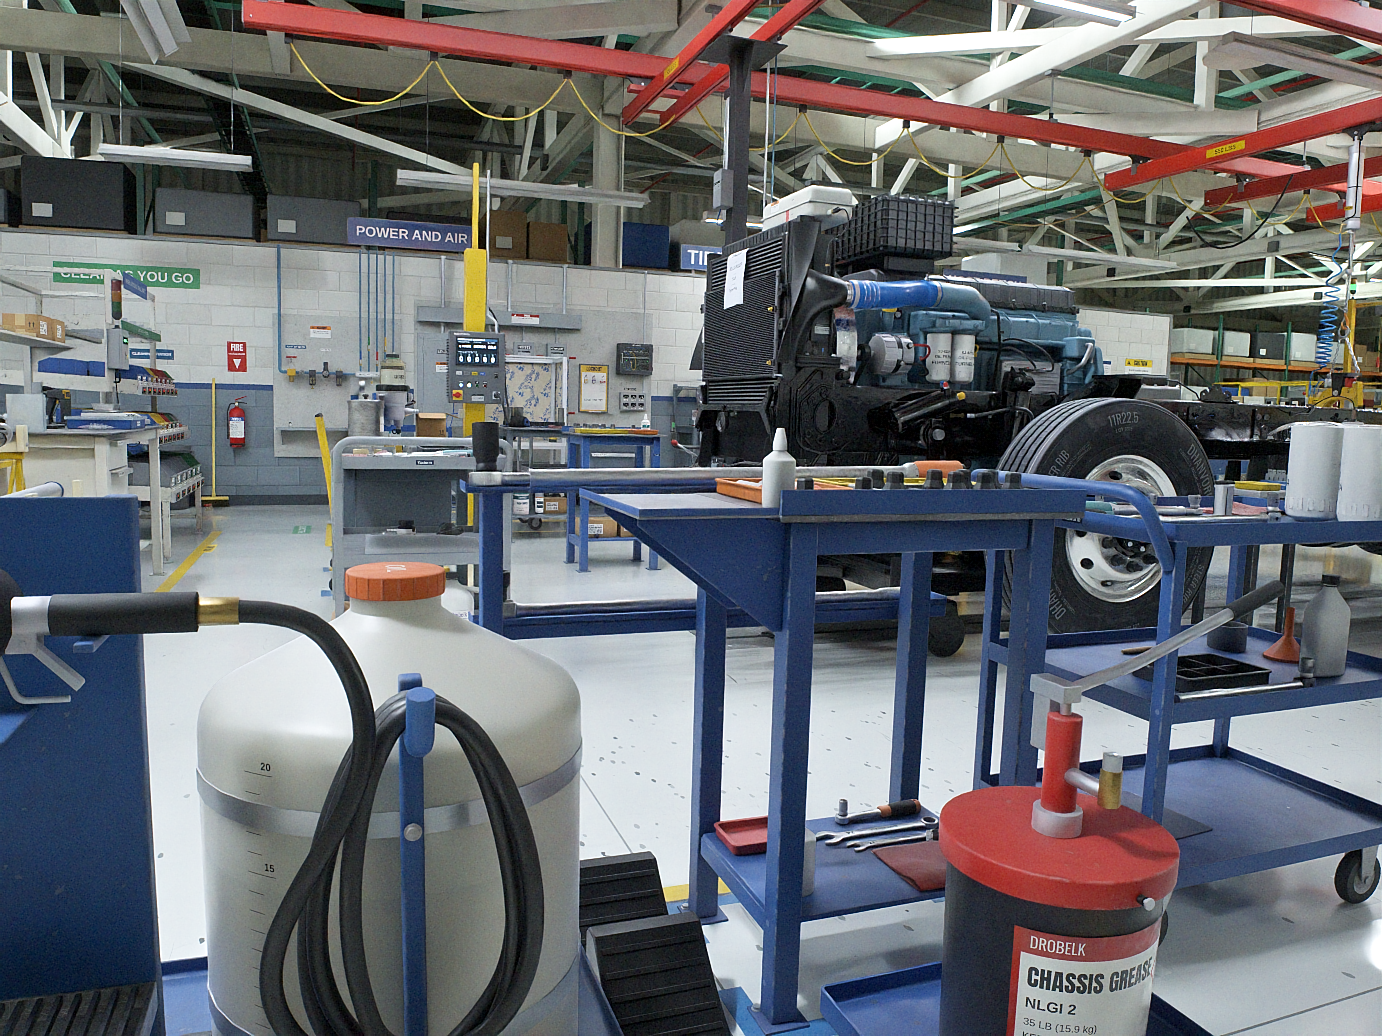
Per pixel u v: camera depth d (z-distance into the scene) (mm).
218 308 9568
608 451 7849
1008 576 3812
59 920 976
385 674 1100
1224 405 4945
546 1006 1171
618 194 9706
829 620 2122
